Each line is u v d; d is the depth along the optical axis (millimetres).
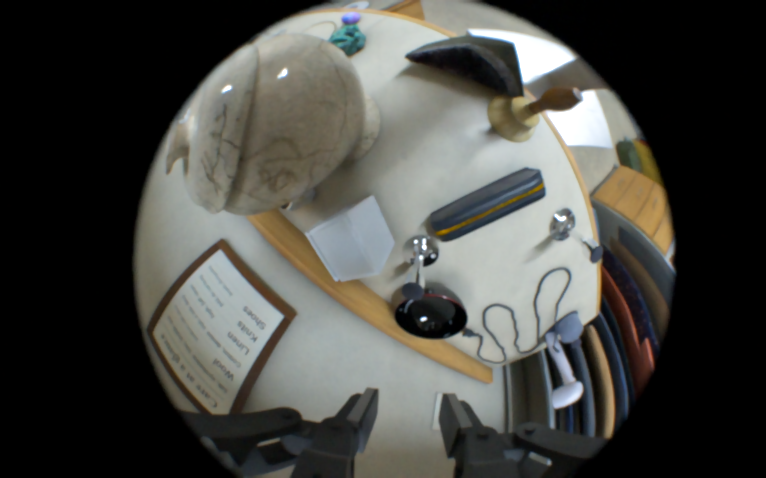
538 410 520
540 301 328
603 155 420
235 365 131
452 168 222
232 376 115
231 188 58
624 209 318
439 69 125
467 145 196
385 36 82
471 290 349
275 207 113
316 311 305
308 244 343
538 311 348
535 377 721
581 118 139
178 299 80
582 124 151
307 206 305
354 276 256
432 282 356
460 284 345
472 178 224
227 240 215
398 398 300
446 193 247
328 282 331
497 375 634
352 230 209
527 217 234
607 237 623
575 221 203
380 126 200
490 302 359
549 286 298
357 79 75
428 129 193
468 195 229
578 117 144
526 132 142
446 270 332
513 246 271
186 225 125
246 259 239
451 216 212
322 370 243
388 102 174
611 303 349
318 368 240
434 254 316
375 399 68
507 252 280
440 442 263
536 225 236
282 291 273
